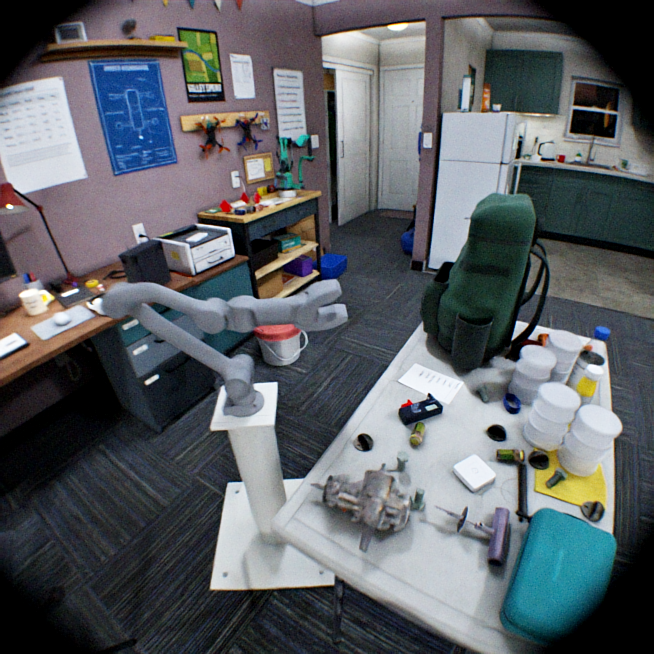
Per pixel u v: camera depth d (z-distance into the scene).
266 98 2.668
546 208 3.962
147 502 1.478
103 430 1.860
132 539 1.329
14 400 1.718
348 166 4.750
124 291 0.756
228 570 1.214
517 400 0.857
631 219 3.461
